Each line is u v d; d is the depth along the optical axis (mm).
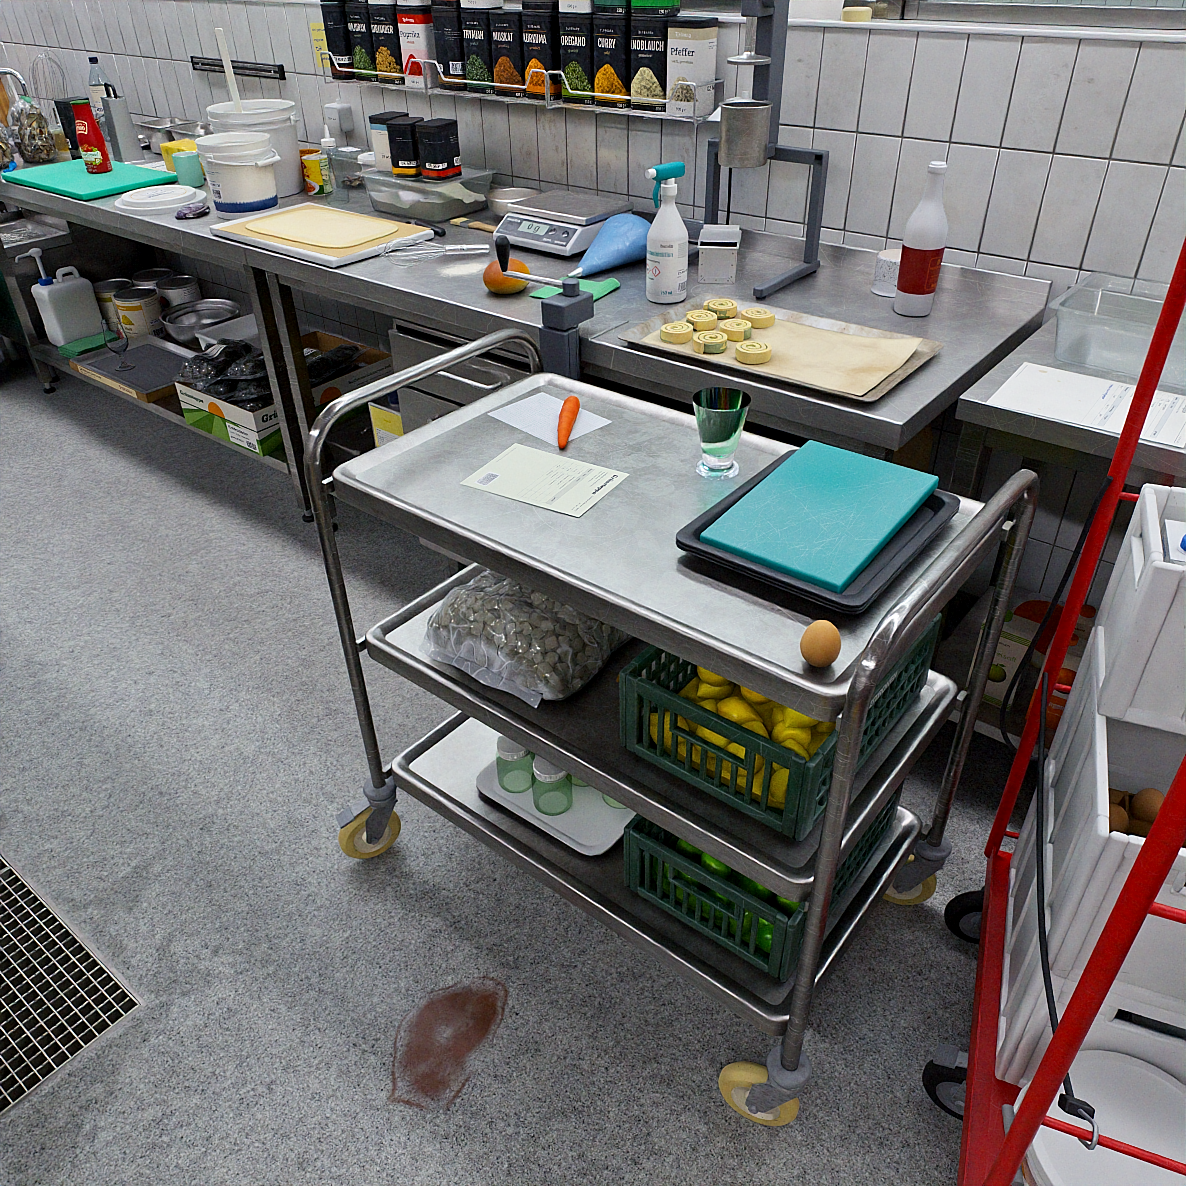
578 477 1444
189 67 3446
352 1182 1432
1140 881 713
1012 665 1893
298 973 1719
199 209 2737
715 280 2137
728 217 2303
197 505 3117
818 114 2118
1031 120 1866
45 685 2389
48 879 1901
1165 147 1752
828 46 2038
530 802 1737
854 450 1658
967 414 1624
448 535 1317
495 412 1641
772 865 1218
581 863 1627
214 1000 1680
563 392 1705
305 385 2689
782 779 1267
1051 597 2303
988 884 1577
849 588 1168
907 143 2029
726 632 1126
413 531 1368
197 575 2781
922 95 1967
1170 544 1130
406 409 2375
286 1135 1490
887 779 1334
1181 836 677
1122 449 1211
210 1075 1570
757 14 1883
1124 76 1741
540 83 2423
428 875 1890
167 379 3409
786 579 1159
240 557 2855
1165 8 1728
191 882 1888
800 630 1127
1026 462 2116
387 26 2647
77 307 3697
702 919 1514
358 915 1817
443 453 1519
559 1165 1446
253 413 2869
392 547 2884
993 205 1980
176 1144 1482
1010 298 2011
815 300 2035
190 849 1955
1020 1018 1228
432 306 2119
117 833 1994
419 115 2858
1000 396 1615
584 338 1876
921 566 1231
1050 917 1207
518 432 1576
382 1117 1509
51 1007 1676
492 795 1733
